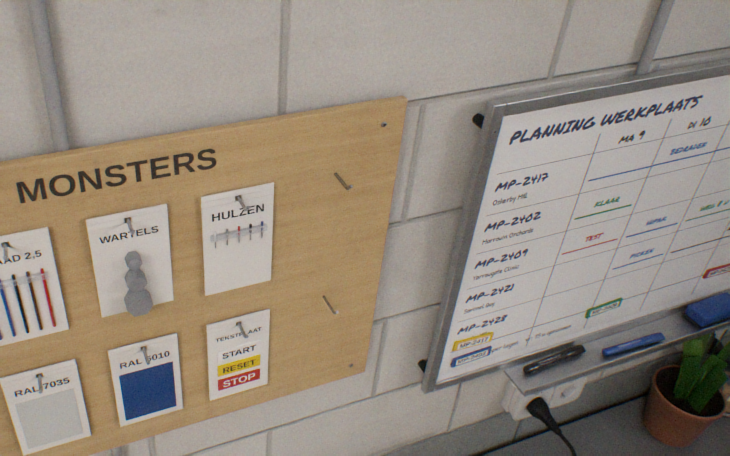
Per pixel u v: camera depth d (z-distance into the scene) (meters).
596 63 0.935
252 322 0.905
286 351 0.978
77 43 0.657
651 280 1.257
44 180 0.685
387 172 0.854
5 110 0.667
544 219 1.031
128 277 0.776
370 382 1.167
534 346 1.235
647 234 1.163
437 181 0.949
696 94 0.998
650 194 1.099
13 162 0.667
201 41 0.703
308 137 0.777
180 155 0.727
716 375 1.356
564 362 1.246
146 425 0.955
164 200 0.752
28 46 0.641
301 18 0.730
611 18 0.898
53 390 0.840
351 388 1.156
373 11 0.758
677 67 1.002
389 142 0.827
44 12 0.613
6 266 0.715
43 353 0.812
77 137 0.712
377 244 0.922
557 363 1.244
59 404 0.856
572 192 1.020
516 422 1.454
